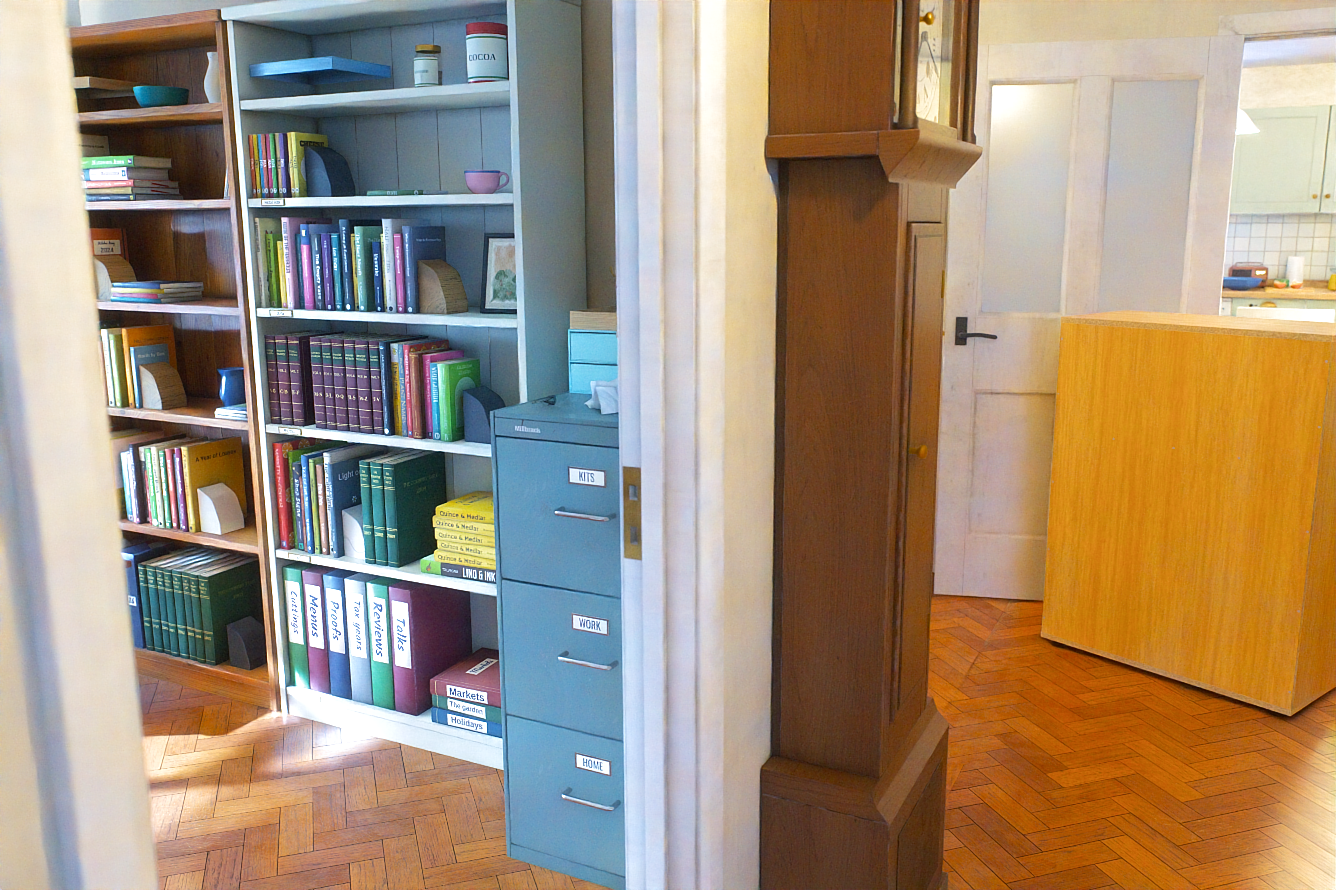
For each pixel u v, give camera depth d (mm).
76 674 734
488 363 2993
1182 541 3295
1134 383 3350
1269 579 3112
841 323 1796
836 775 1926
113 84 3233
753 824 1958
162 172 3243
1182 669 3347
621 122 1565
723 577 1696
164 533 3318
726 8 1580
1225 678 3247
